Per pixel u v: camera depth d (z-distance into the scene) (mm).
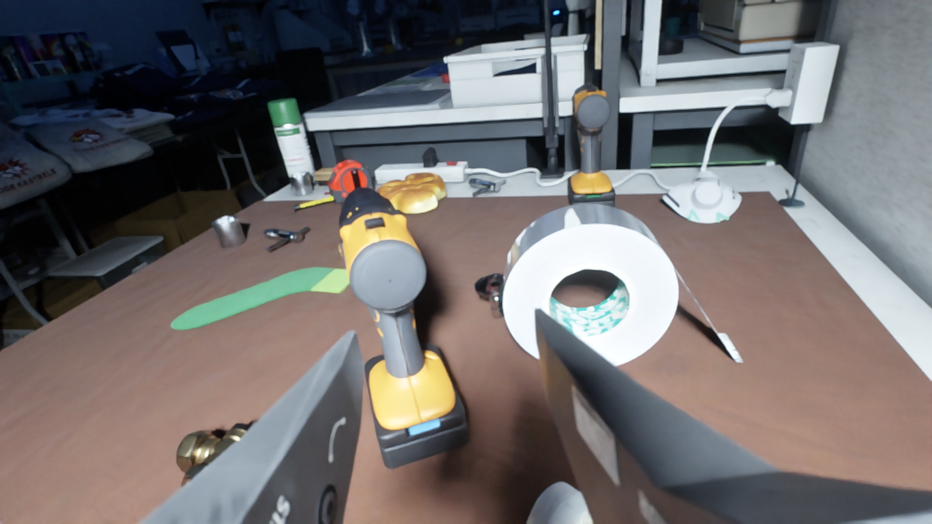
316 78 3546
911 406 405
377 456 416
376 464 409
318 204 1042
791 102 812
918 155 573
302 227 928
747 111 1015
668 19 2198
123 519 386
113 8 3343
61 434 482
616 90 1018
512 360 512
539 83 1064
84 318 693
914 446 372
